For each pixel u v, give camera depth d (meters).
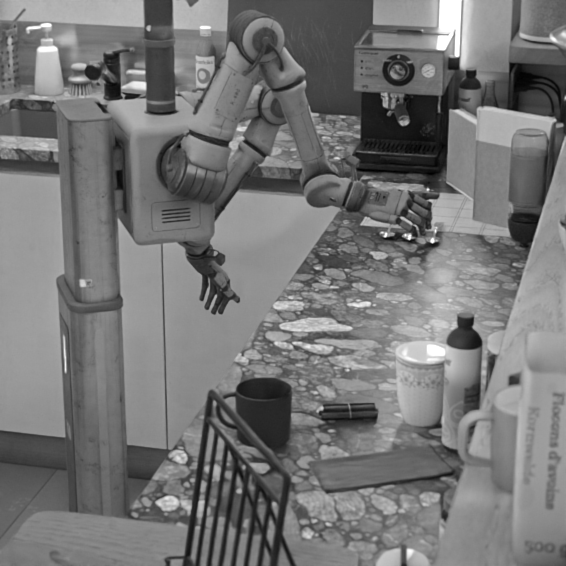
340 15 4.131
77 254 3.216
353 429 2.411
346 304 2.897
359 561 2.007
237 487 2.236
